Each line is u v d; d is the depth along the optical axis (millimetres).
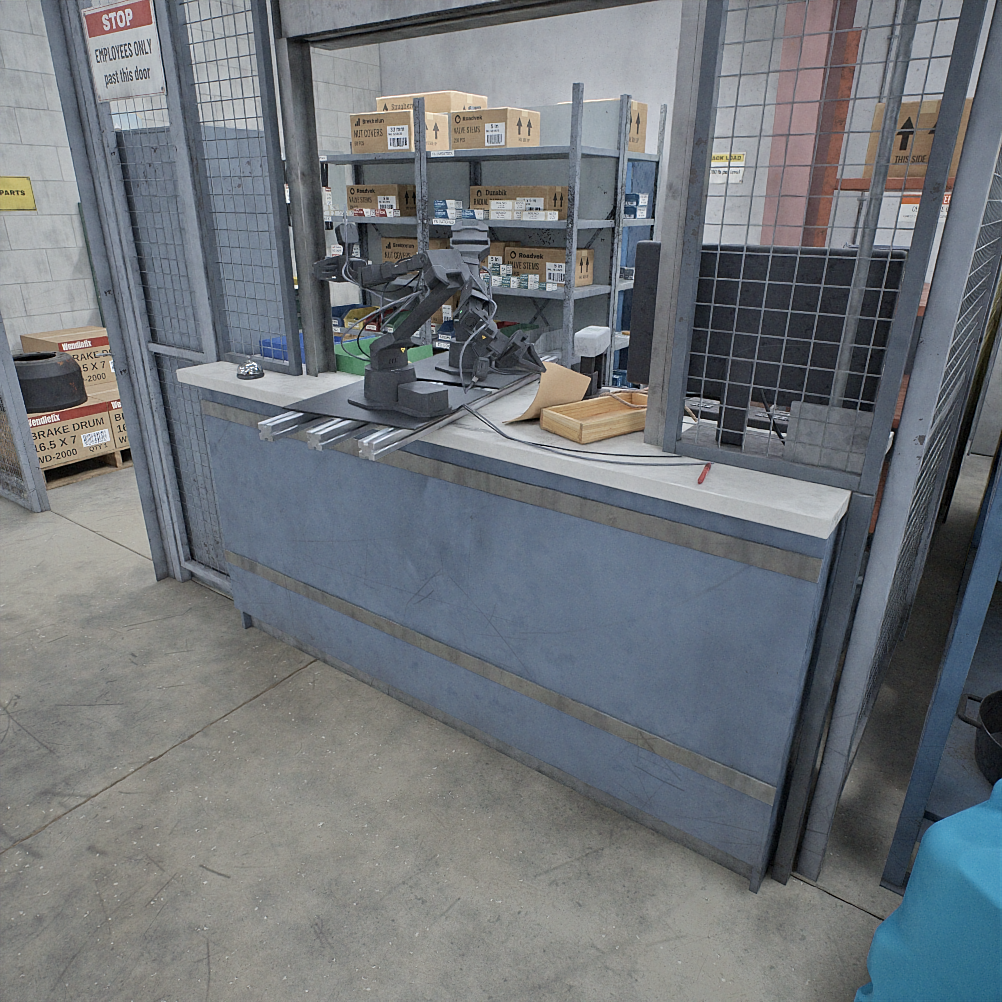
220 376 2249
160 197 2450
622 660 1724
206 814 1948
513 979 1541
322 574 2336
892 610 2102
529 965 1569
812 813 1709
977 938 1160
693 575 1539
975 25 1076
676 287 1496
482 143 3571
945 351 1264
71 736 2226
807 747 1603
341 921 1662
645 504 1553
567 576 1742
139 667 2555
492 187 3790
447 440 1737
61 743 2198
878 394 1309
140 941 1614
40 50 4436
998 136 1133
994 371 4575
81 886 1742
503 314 4273
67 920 1660
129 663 2577
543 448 1600
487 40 5871
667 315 1526
